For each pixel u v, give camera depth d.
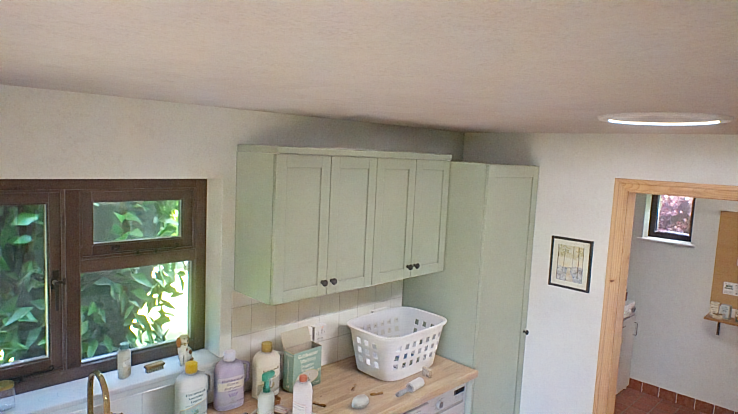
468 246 3.086
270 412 2.290
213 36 0.850
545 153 3.353
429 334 2.985
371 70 1.125
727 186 2.647
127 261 2.339
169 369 2.389
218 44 0.915
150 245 2.425
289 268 2.389
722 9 0.578
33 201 2.075
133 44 0.953
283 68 1.155
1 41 0.985
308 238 2.448
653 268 4.878
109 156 2.097
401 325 3.322
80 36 0.901
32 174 1.917
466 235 3.093
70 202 2.151
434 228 3.122
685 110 1.624
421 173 2.969
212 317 2.586
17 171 1.883
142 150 2.186
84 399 2.095
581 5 0.588
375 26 0.731
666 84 1.126
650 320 4.914
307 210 2.426
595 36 0.729
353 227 2.647
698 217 4.602
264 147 2.325
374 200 2.722
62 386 2.177
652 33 0.698
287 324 2.817
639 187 2.946
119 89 1.803
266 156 2.316
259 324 2.689
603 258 3.120
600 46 0.790
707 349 4.594
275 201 2.286
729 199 2.654
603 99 1.443
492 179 3.001
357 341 2.938
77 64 1.243
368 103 1.887
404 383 2.851
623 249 3.042
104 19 0.766
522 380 3.534
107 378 2.269
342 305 3.093
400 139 3.307
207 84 1.530
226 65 1.150
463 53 0.893
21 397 2.069
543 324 3.409
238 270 2.524
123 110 2.116
